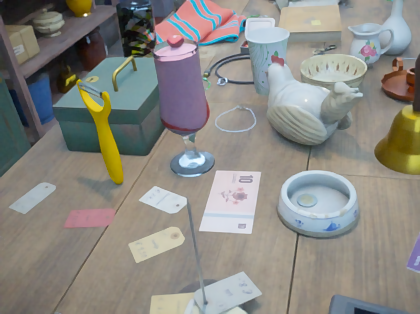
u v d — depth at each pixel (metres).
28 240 0.570
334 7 1.154
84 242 0.557
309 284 0.471
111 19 3.845
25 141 2.242
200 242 0.537
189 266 0.508
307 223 0.518
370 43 0.851
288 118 0.655
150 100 0.700
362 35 0.842
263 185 0.617
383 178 0.604
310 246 0.515
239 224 0.556
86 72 3.193
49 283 0.507
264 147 0.695
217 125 0.765
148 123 0.699
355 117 0.743
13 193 0.658
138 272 0.508
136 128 0.677
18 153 2.205
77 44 3.067
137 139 0.689
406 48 0.921
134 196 0.624
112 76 0.705
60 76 2.880
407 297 0.446
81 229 0.578
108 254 0.536
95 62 3.138
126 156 0.711
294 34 1.037
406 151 0.605
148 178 0.656
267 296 0.463
